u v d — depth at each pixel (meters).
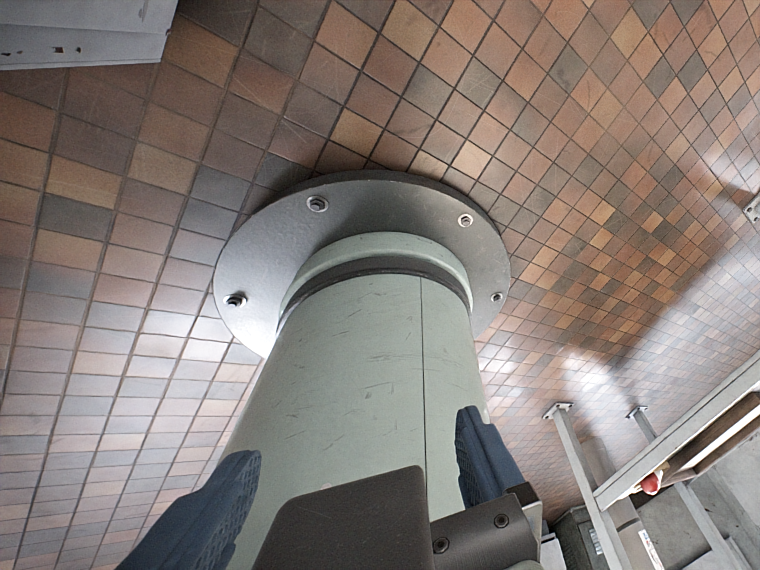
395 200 0.445
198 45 0.324
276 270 0.437
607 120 0.555
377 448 0.228
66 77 0.303
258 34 0.335
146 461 0.587
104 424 0.515
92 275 0.398
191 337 0.489
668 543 2.312
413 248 0.451
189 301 0.459
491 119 0.478
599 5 0.446
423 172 0.483
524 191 0.572
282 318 0.382
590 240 0.711
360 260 0.408
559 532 2.074
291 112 0.382
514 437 1.140
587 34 0.462
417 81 0.414
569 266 0.733
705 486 2.474
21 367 0.425
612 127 0.567
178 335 0.480
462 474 0.144
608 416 1.387
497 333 0.770
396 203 0.448
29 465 0.505
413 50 0.394
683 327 1.164
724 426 0.913
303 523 0.060
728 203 0.834
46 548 0.612
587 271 0.768
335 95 0.389
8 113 0.302
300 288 0.397
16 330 0.400
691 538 2.291
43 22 0.172
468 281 0.550
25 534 0.576
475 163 0.507
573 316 0.853
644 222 0.747
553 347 0.902
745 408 0.890
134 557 0.080
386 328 0.325
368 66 0.386
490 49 0.425
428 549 0.057
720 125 0.665
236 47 0.335
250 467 0.120
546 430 1.214
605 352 1.040
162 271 0.424
